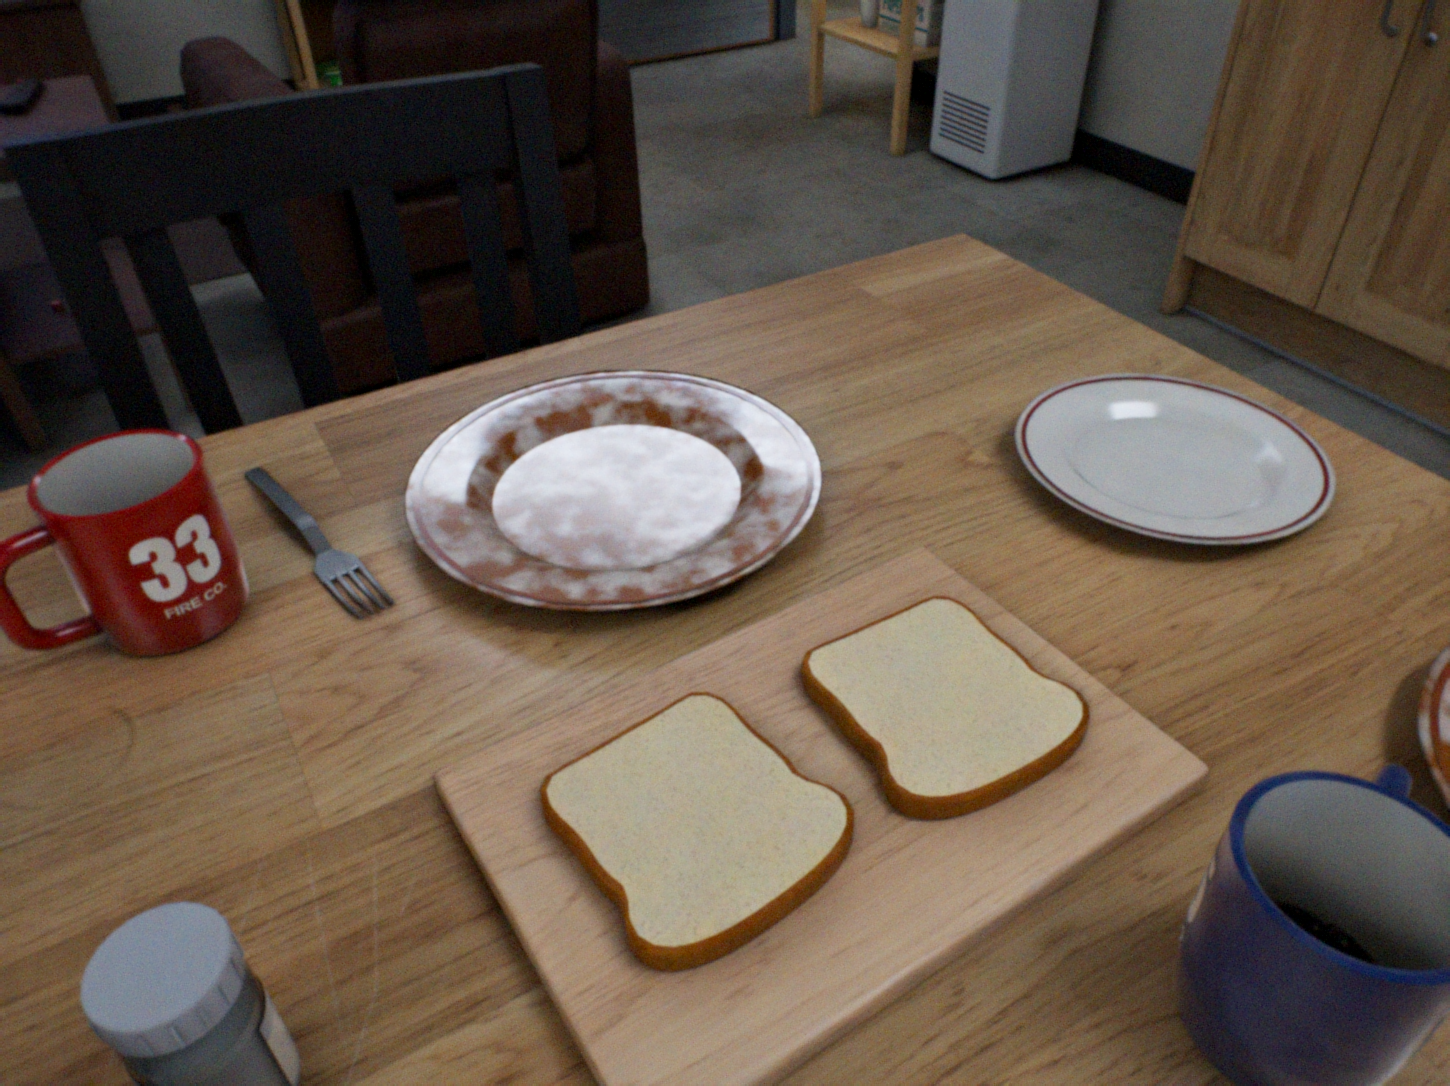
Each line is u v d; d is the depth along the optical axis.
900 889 0.439
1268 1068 0.369
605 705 0.521
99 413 2.237
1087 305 0.890
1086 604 0.598
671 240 2.915
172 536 0.536
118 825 0.488
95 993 0.324
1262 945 0.346
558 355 0.833
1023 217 3.013
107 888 0.462
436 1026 0.412
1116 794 0.475
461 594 0.611
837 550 0.639
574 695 0.548
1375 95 1.959
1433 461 2.038
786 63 4.311
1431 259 1.968
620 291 2.460
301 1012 0.417
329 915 0.450
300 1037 0.409
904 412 0.761
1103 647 0.571
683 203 3.128
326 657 0.572
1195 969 0.386
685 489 0.681
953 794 0.460
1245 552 0.633
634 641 0.579
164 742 0.527
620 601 0.574
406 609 0.602
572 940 0.422
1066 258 2.791
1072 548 0.637
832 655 0.528
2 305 2.192
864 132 3.617
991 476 0.697
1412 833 0.373
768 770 0.472
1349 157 2.037
